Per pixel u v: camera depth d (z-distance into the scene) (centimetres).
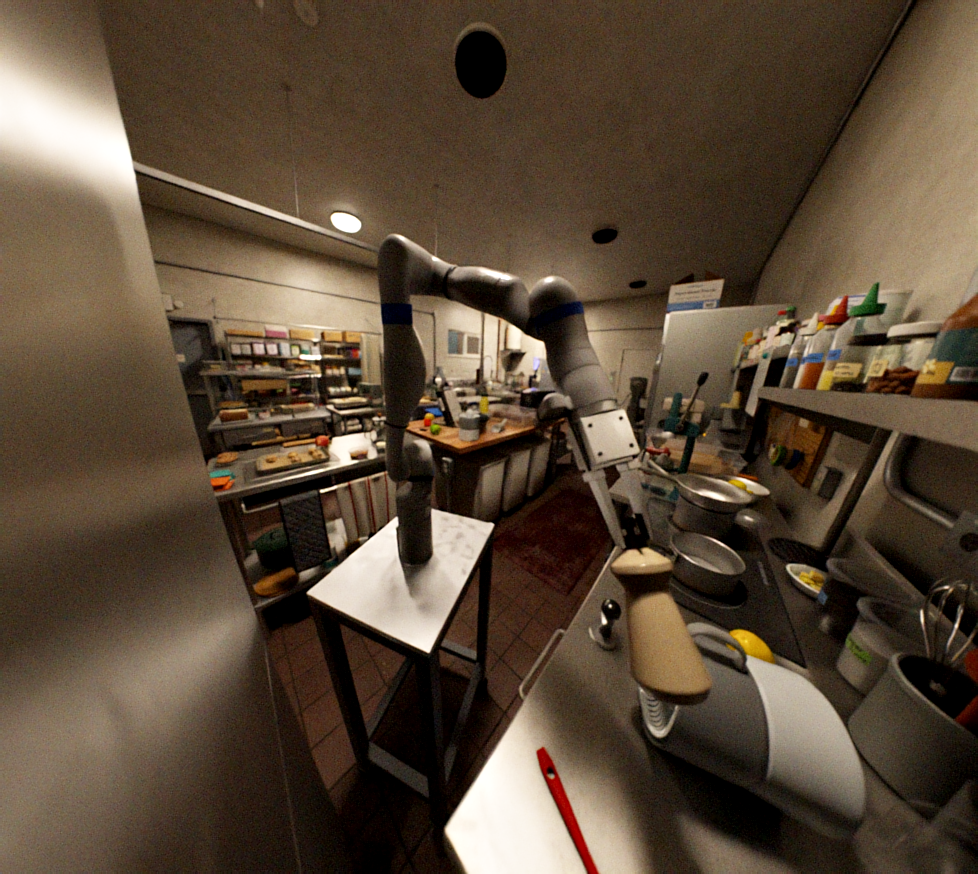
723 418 187.0
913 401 20.3
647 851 23.5
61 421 7.9
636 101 152.4
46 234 8.7
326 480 299.6
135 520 11.2
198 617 15.5
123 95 147.5
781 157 180.7
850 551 63.5
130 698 7.8
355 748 70.1
